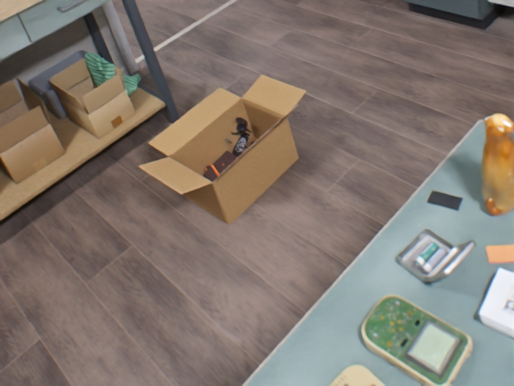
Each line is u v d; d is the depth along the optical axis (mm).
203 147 2331
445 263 958
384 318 894
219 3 3736
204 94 2897
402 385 825
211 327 1808
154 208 2296
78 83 2723
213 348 1748
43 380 1773
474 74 2595
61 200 2448
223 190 2085
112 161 2599
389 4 3278
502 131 969
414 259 992
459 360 818
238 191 2142
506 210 1026
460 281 942
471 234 1012
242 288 1904
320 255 1950
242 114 2460
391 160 2253
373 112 2517
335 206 2116
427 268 956
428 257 978
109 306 1951
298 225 2077
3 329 1960
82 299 1997
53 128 2665
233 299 1876
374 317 899
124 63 3175
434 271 947
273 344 1720
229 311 1842
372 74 2751
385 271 985
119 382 1718
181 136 2293
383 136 2377
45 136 2410
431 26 2998
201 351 1747
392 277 973
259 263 1973
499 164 990
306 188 2220
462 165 1150
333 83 2754
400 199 2082
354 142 2382
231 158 2362
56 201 2449
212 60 3157
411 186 2123
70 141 2552
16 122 2306
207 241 2100
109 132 2549
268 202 2200
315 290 1843
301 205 2154
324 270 1898
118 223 2267
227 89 2893
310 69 2892
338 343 896
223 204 2097
